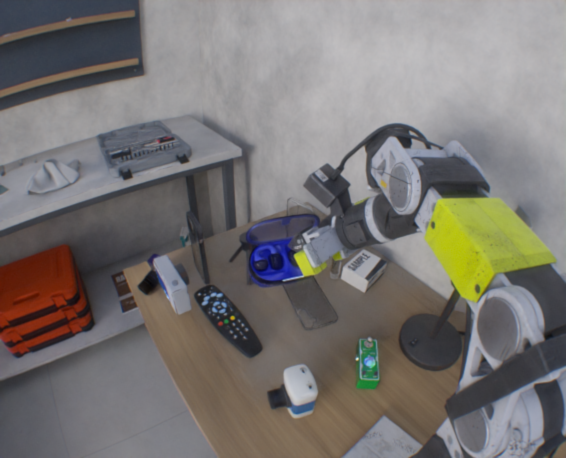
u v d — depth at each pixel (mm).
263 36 962
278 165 1138
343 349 601
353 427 467
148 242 1710
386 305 699
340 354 591
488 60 470
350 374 554
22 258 1257
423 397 509
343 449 435
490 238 190
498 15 419
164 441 1007
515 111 465
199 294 662
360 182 842
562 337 124
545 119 425
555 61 374
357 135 796
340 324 652
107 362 1260
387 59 644
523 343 134
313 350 597
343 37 716
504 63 449
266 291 722
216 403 493
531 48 398
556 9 334
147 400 1142
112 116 1274
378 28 630
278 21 880
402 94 648
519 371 130
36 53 920
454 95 552
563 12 326
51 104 1072
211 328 627
